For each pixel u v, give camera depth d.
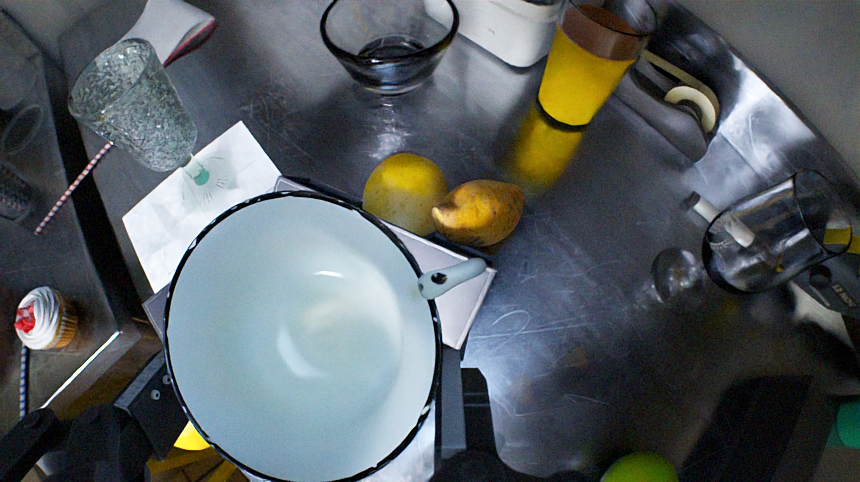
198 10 0.445
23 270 0.327
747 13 0.289
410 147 0.378
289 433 0.102
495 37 0.390
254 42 0.433
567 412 0.300
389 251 0.096
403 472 0.283
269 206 0.098
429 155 0.376
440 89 0.404
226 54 0.427
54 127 0.399
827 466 0.268
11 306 0.311
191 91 0.407
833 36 0.229
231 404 0.100
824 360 0.308
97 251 0.359
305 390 0.122
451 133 0.385
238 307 0.116
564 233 0.352
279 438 0.099
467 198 0.283
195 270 0.098
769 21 0.274
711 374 0.308
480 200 0.284
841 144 0.279
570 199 0.363
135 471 0.074
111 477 0.057
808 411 0.239
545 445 0.291
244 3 0.464
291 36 0.435
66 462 0.056
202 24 0.449
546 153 0.380
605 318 0.326
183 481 1.015
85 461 0.057
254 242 0.104
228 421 0.096
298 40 0.432
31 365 0.292
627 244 0.350
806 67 0.270
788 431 0.232
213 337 0.105
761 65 0.313
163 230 0.346
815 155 0.302
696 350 0.316
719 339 0.319
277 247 0.112
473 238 0.288
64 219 0.349
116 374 0.361
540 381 0.309
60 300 0.291
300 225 0.102
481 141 0.382
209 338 0.103
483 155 0.377
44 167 0.374
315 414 0.115
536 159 0.377
